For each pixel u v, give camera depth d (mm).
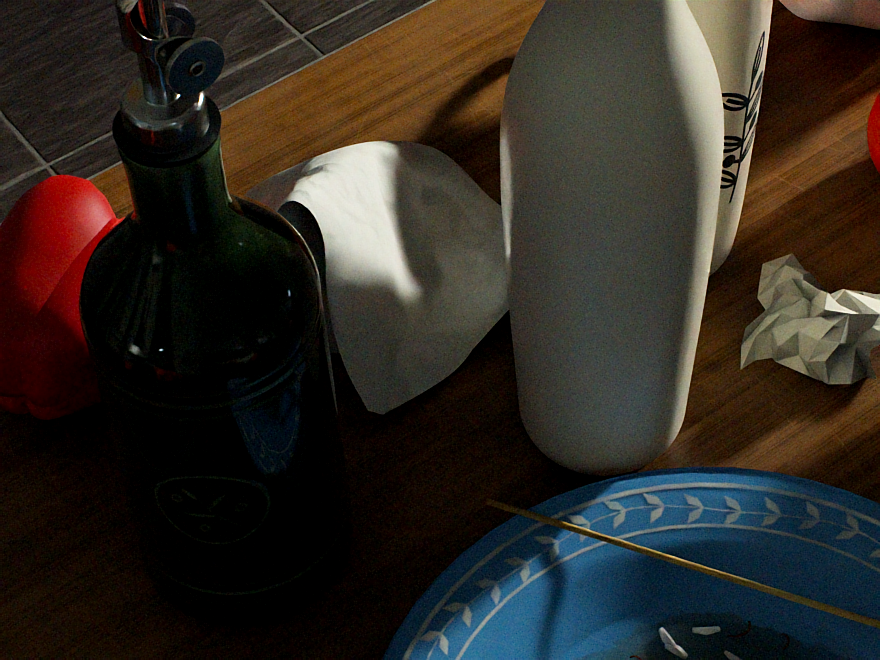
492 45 941
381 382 787
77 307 762
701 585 736
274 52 2061
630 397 726
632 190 641
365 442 794
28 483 787
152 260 620
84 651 737
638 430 745
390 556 759
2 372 770
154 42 564
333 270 775
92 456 794
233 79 2037
